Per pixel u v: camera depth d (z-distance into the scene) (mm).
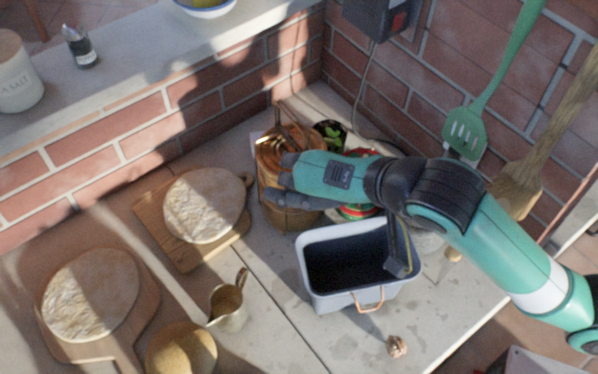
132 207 1114
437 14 932
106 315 972
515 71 856
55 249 1076
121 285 1007
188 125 1161
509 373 1482
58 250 1075
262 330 970
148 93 1033
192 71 1068
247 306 998
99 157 1059
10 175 951
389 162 633
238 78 1170
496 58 874
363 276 1029
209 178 1149
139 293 1005
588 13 684
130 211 1130
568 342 742
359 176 656
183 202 1112
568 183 881
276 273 1038
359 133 1257
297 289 1017
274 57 1201
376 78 1173
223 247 1066
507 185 870
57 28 3348
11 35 812
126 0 3517
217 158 1215
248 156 1218
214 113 1190
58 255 1068
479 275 1033
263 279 1031
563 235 1176
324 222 1108
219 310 980
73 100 874
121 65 924
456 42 929
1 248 1054
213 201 1113
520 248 613
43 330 964
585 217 1203
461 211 550
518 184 849
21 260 1062
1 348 955
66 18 3408
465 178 553
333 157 682
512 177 852
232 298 994
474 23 875
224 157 1217
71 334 951
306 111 1302
